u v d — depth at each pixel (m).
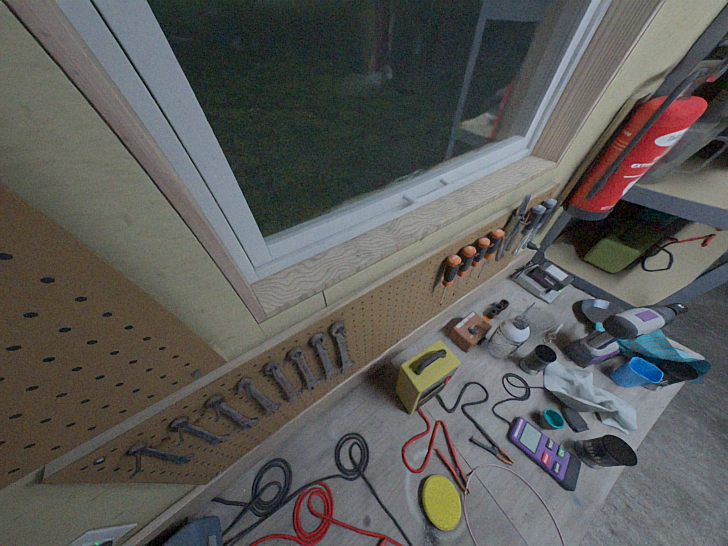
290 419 0.694
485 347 0.975
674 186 0.910
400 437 0.783
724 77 1.143
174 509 0.626
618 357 0.960
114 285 0.243
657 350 0.841
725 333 2.043
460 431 0.796
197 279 0.308
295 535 0.662
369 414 0.823
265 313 0.415
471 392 0.868
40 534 0.438
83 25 0.224
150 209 0.242
